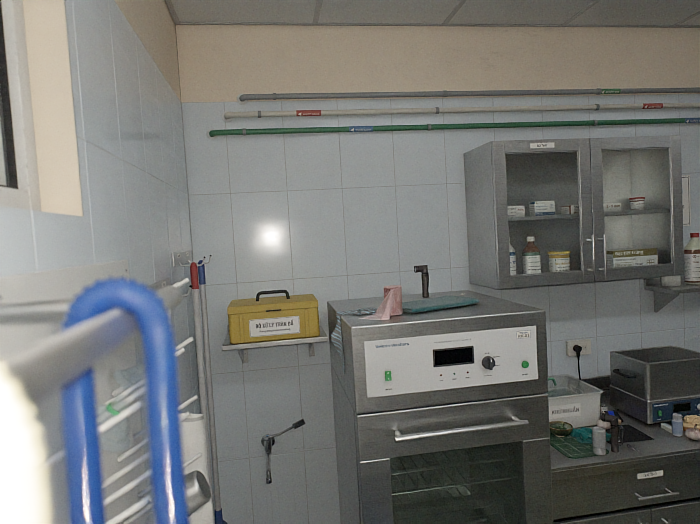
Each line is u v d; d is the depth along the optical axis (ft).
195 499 3.337
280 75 7.440
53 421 2.438
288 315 6.717
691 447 6.387
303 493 7.759
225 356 7.485
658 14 7.848
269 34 7.391
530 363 5.548
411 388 5.346
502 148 6.918
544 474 5.639
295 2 6.738
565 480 6.192
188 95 7.250
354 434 5.461
